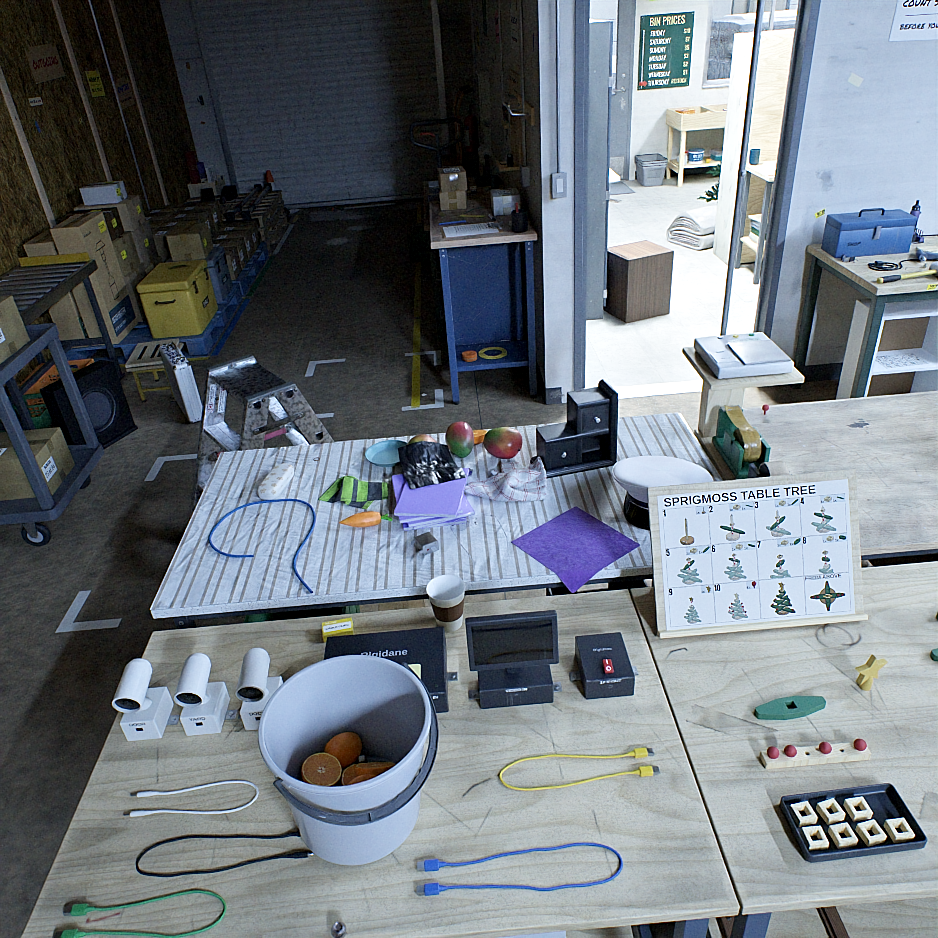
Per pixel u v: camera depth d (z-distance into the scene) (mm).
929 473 2063
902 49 3446
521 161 4398
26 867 2125
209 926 1199
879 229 3581
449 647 1687
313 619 1797
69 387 3586
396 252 7193
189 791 1418
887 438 2231
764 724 1455
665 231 7157
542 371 4335
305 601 1812
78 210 5436
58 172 5533
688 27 8346
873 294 3359
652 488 1643
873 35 3410
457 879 1240
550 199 3712
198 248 5657
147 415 4548
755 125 5592
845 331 4170
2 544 3493
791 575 1660
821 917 1689
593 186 4879
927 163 3718
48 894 1267
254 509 2142
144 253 5777
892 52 3450
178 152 8150
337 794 1113
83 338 5179
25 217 5042
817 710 1471
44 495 3268
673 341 4938
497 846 1283
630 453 2257
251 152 8729
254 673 1473
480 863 1260
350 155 8798
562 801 1346
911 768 1353
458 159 7931
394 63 8325
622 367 4654
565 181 3627
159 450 4162
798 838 1242
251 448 2918
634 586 2642
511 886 1220
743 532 1652
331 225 8287
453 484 2095
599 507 2033
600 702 1528
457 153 7901
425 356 5016
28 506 3381
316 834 1216
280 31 8108
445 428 4147
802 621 1651
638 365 4662
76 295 5028
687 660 1606
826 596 1664
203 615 1863
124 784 1441
